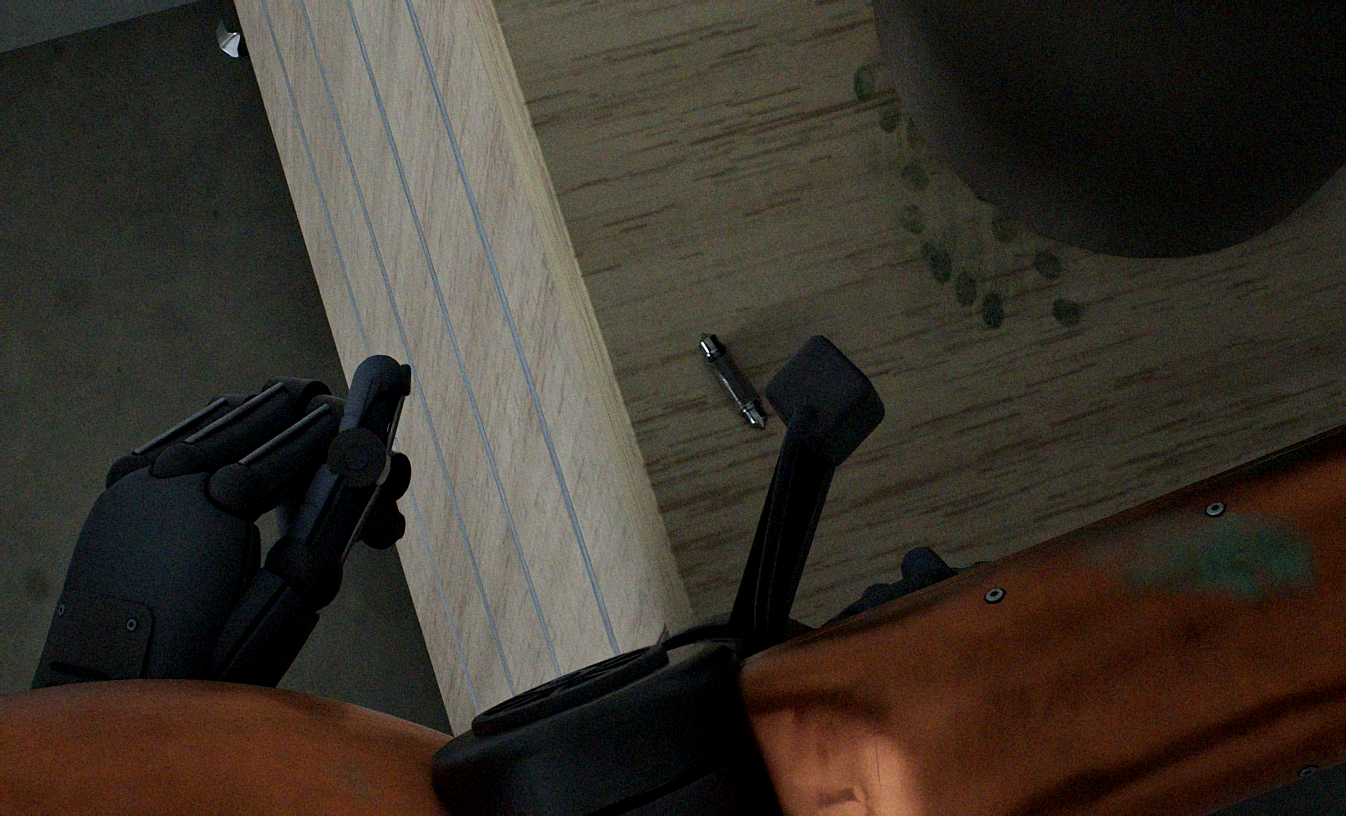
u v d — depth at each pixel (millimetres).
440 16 1064
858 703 539
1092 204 852
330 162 1483
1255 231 891
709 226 880
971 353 877
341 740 560
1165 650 525
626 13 899
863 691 539
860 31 908
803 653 551
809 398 600
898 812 538
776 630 640
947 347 877
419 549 1539
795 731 547
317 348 1783
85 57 1826
